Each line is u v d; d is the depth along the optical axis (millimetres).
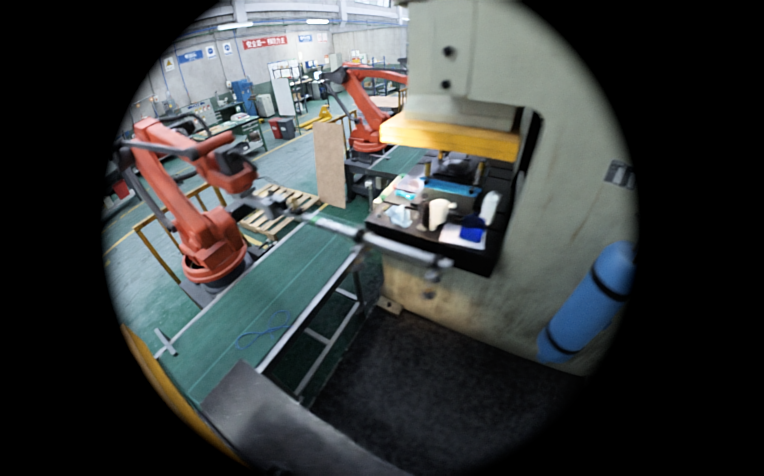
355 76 2811
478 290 1572
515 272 1334
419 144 1218
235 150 896
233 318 1310
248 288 1477
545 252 1163
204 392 986
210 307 1382
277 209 949
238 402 767
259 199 1009
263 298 1412
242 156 915
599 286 886
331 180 3440
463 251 1292
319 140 3242
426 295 717
